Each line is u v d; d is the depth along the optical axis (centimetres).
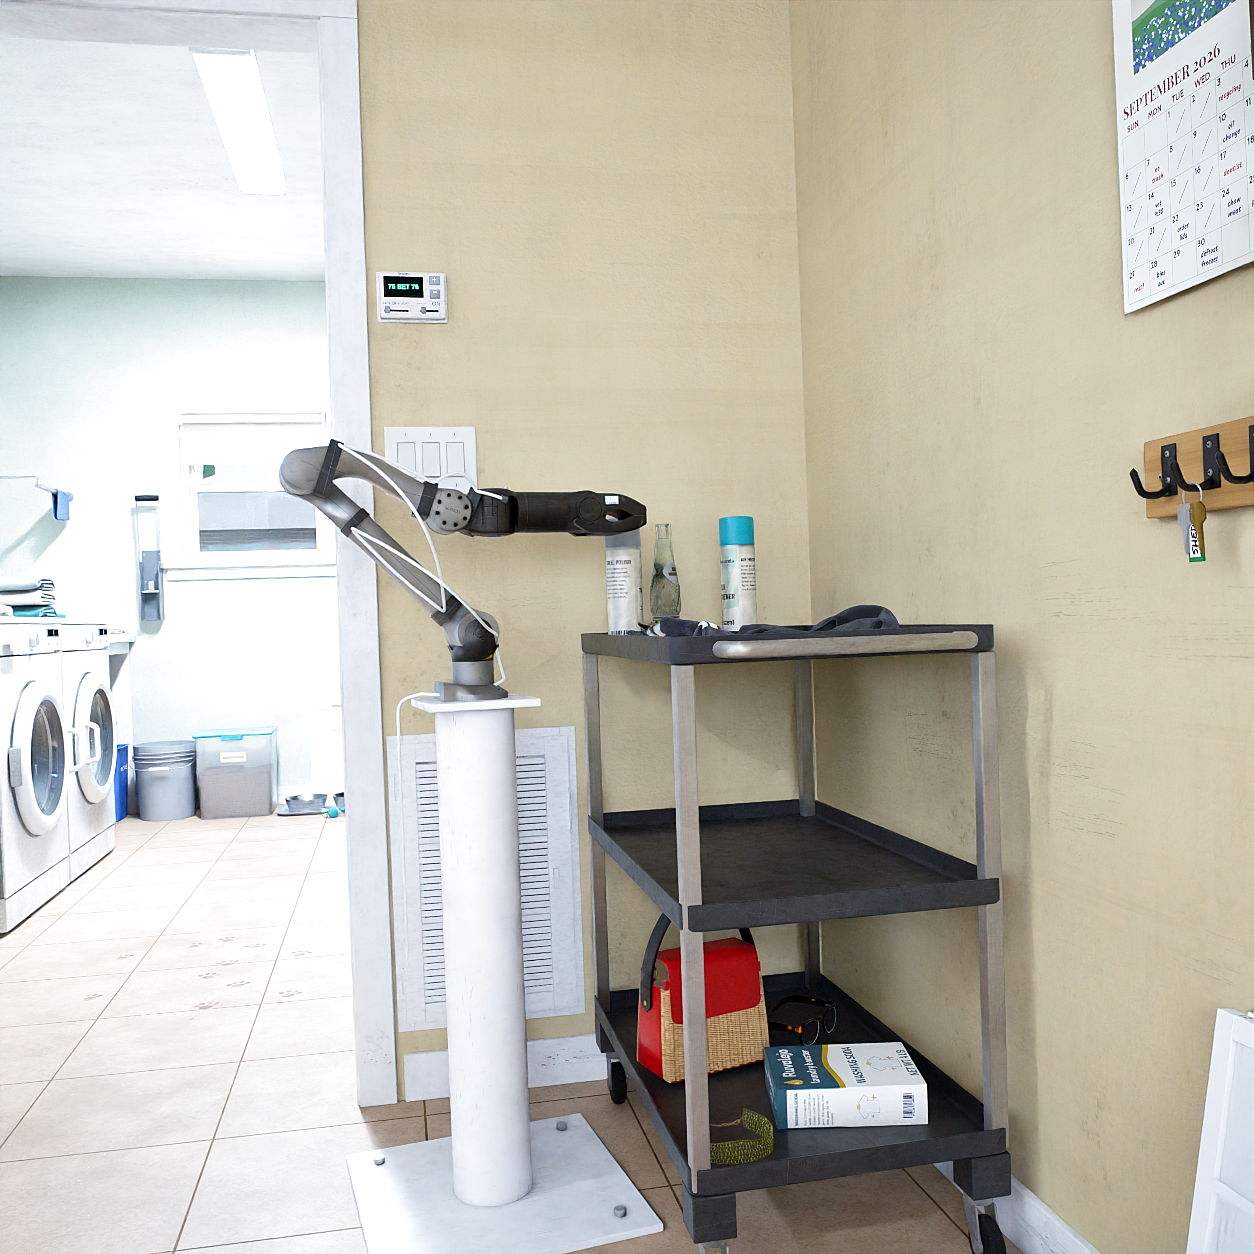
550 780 221.6
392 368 216.2
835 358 215.4
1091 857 140.8
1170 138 119.5
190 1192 182.9
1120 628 133.5
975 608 167.0
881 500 197.7
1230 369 114.2
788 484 232.1
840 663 218.8
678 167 227.3
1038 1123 154.7
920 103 177.5
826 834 201.9
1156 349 125.3
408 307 214.4
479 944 172.8
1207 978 120.8
